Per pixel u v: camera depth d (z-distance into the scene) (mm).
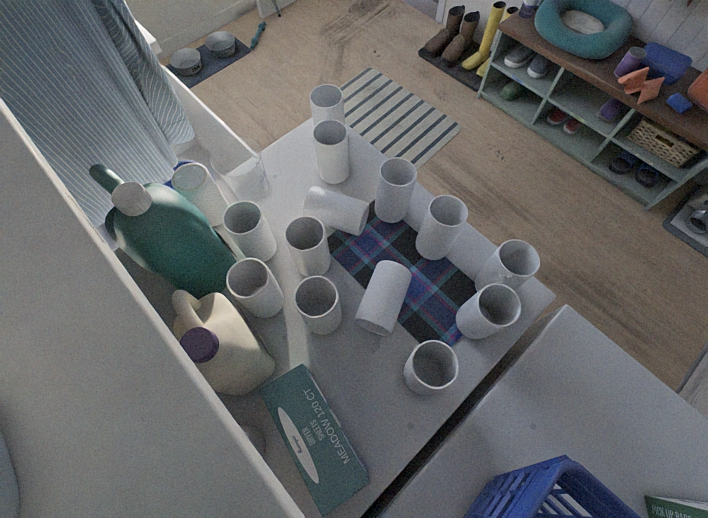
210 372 444
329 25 2541
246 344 485
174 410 209
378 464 567
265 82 2312
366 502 547
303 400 517
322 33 2506
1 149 290
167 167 814
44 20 508
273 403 516
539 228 1863
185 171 656
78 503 191
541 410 598
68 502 191
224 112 2207
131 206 444
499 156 2056
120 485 194
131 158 748
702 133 1517
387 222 744
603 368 625
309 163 811
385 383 617
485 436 582
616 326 1651
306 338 649
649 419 591
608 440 579
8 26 506
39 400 212
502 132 2129
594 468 563
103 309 235
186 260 546
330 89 750
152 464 198
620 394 607
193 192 640
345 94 2253
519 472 447
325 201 682
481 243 726
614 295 1712
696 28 1588
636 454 571
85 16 536
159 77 677
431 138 2103
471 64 2287
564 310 668
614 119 1811
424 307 669
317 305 668
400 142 2092
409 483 561
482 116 2181
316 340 648
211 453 200
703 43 1602
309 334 652
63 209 266
